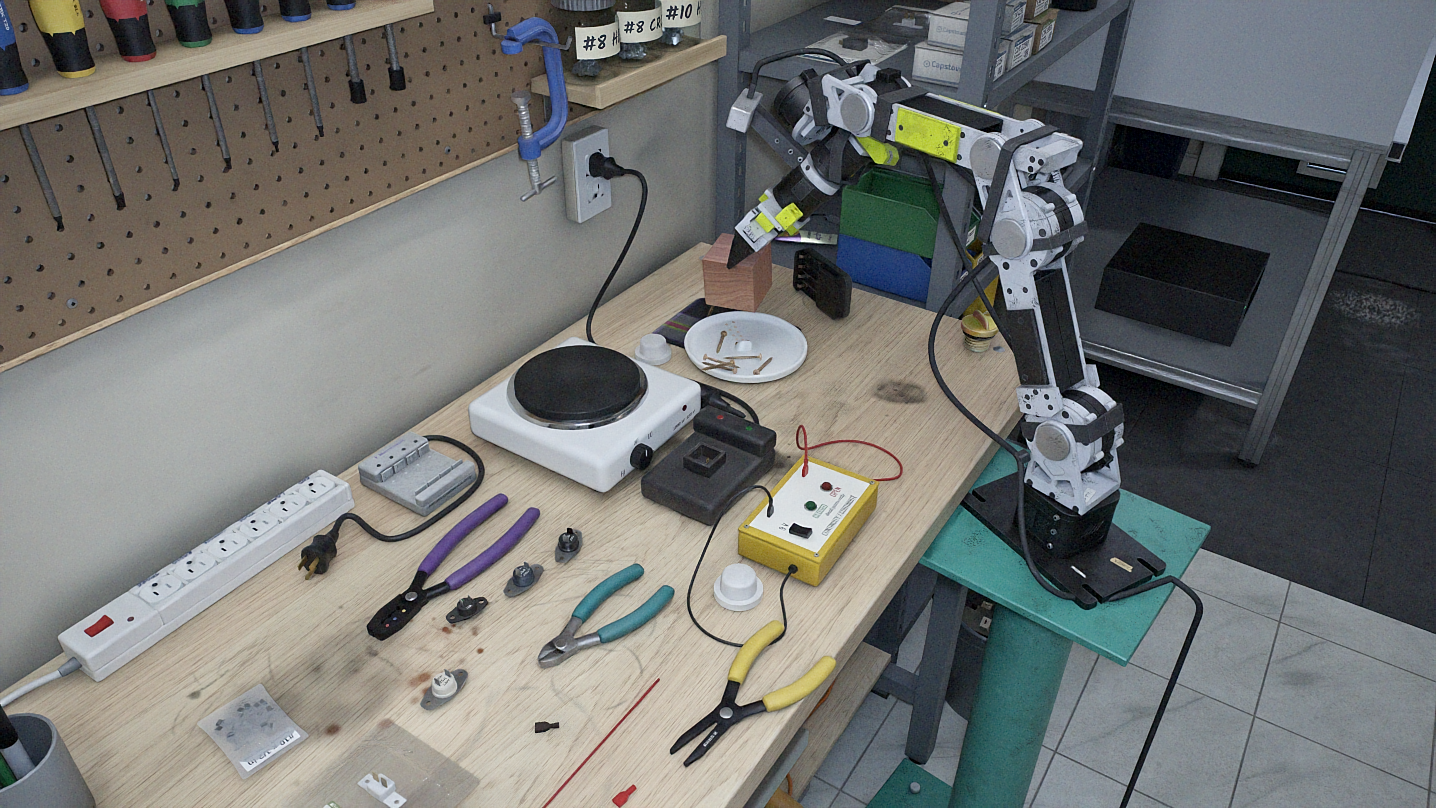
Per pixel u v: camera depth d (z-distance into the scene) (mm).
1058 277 1095
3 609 923
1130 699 2078
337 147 1034
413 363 1262
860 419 1300
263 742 889
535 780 861
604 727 907
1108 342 2778
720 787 858
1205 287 2762
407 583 1050
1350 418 2911
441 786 855
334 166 1039
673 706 927
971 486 1251
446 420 1286
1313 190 4171
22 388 875
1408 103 2436
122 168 860
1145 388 3024
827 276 1482
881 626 1979
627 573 1045
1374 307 3452
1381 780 1929
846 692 1822
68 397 911
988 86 1388
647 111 1501
